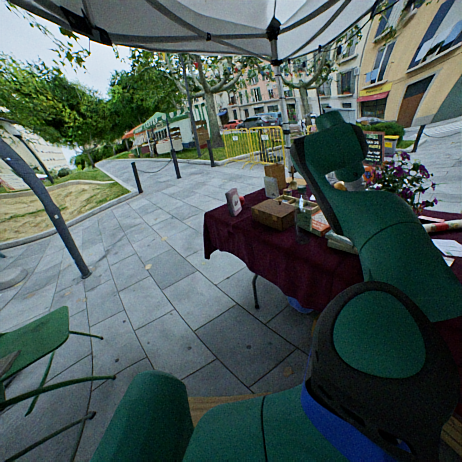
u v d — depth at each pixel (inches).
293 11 57.30
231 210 47.14
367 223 10.01
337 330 5.74
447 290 6.73
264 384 38.90
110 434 8.38
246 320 57.33
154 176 262.94
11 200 227.53
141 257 94.77
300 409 6.31
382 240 8.84
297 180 62.62
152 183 227.64
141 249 101.35
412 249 7.64
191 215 127.98
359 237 10.61
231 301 64.75
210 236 55.15
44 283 84.45
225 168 226.26
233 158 248.99
